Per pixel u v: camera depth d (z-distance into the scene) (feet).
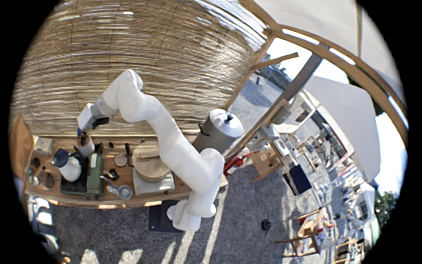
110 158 2.219
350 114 2.106
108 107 0.812
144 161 1.961
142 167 1.871
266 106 19.426
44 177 0.671
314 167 7.546
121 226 2.692
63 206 1.482
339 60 0.832
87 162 1.662
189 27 1.409
